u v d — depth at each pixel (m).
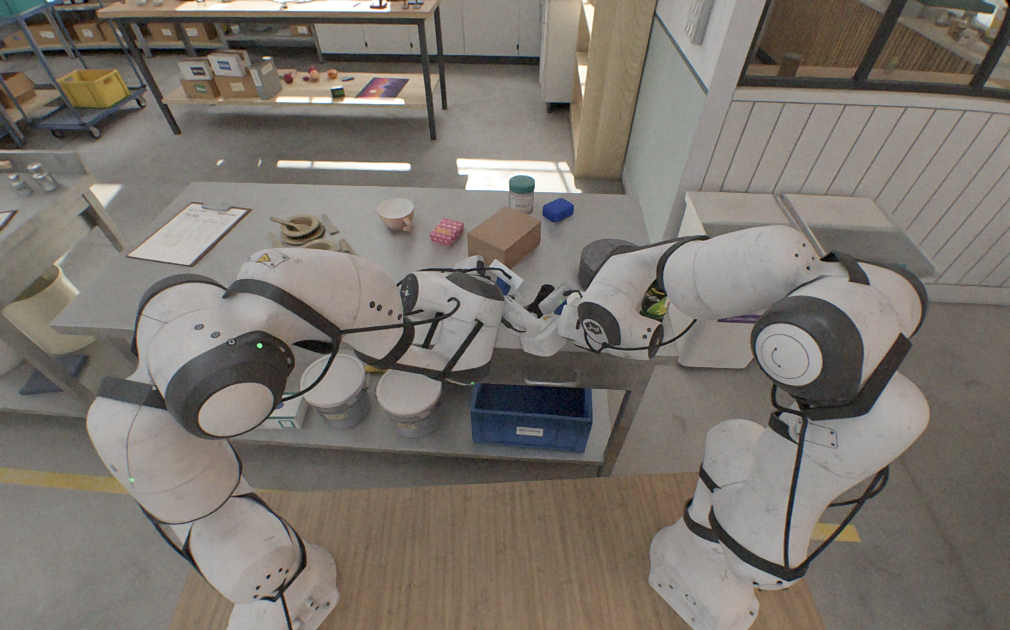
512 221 1.302
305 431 1.678
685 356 2.050
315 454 1.831
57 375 1.535
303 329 0.500
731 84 1.707
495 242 1.234
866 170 1.928
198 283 0.505
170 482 0.491
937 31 2.857
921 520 1.640
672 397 2.017
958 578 1.503
